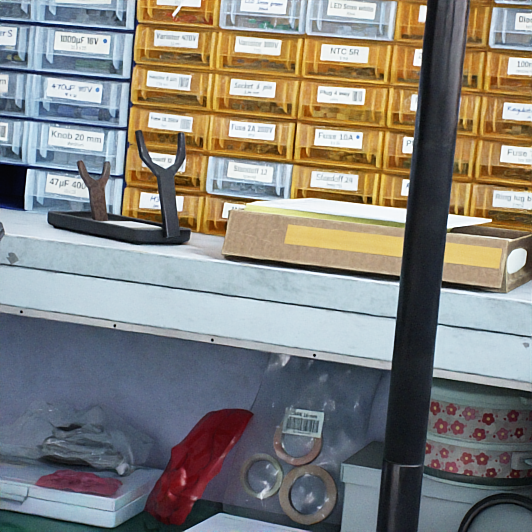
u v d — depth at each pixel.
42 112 1.738
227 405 1.820
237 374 1.812
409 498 0.709
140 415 1.861
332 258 1.394
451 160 0.695
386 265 1.378
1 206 1.752
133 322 1.461
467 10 0.688
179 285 1.440
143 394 1.858
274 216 1.422
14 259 1.500
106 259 1.465
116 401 1.871
